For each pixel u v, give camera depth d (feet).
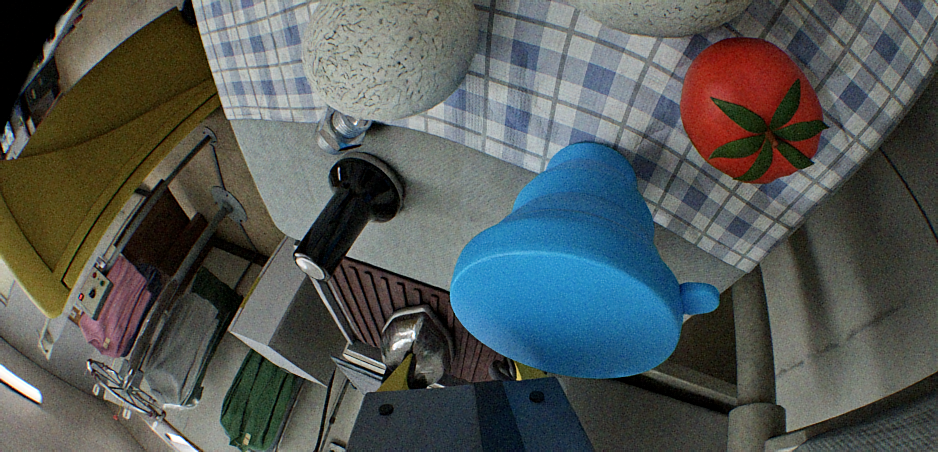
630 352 0.404
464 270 0.349
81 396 6.588
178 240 6.361
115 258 2.762
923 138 0.409
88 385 7.598
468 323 0.455
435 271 0.950
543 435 0.371
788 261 1.264
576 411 1.101
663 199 0.537
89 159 1.084
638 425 1.121
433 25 0.252
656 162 0.480
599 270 0.291
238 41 0.358
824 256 1.023
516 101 0.456
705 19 0.174
